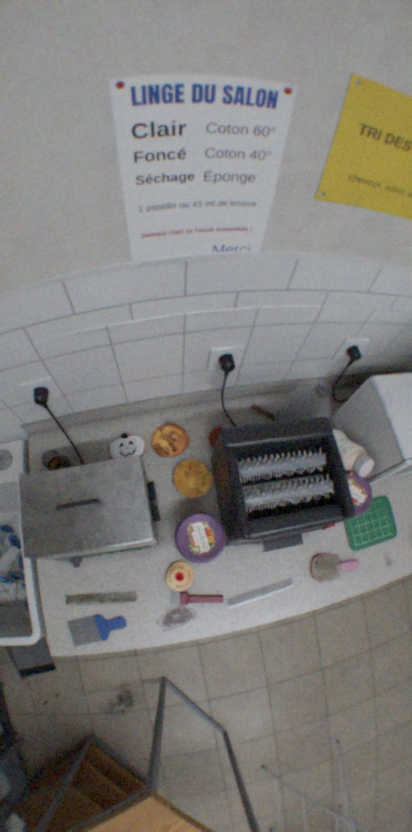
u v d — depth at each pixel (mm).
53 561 771
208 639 1514
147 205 331
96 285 453
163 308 534
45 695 1411
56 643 709
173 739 1343
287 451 707
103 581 757
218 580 756
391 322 624
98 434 870
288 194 326
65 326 527
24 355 568
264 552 774
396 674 1393
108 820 486
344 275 484
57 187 278
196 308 547
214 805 1192
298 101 185
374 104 163
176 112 206
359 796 1132
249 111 205
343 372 784
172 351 661
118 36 107
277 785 1221
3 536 1063
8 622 979
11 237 328
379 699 1354
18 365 592
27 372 622
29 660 1466
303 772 1239
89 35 100
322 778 1213
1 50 89
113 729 1360
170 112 206
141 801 511
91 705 1402
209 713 1389
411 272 461
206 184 308
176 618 730
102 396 784
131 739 1343
